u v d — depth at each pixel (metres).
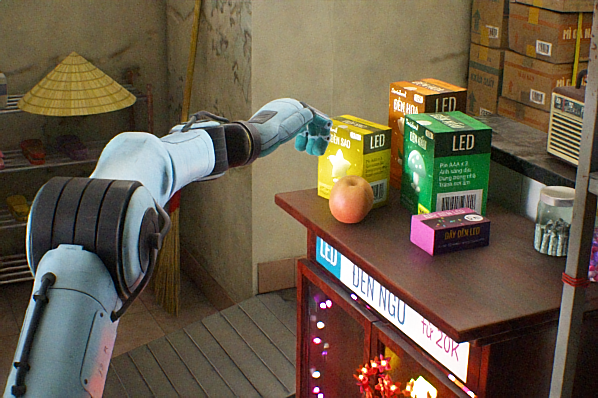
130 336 3.098
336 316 1.879
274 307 2.868
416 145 1.622
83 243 0.815
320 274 1.748
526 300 1.335
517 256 1.489
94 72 3.074
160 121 3.544
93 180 0.856
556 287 1.378
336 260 1.702
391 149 1.793
